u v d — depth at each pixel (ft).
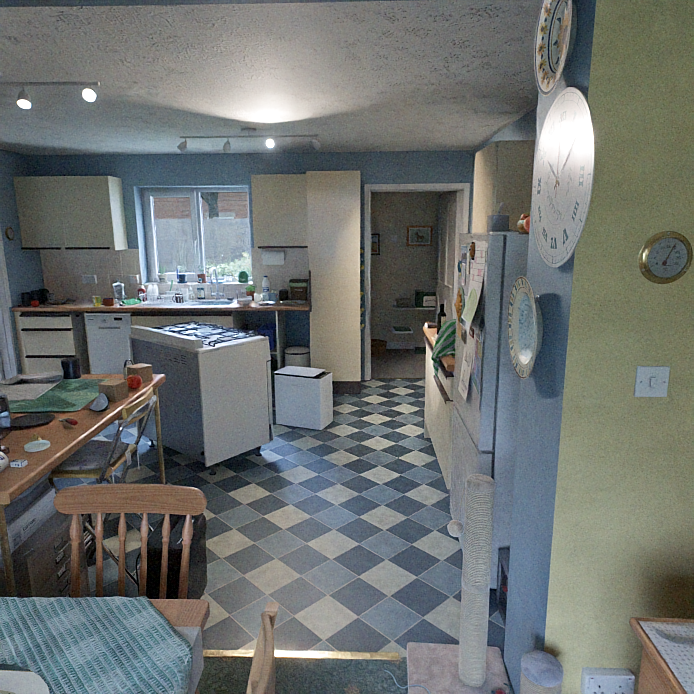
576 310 4.826
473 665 6.581
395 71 8.984
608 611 5.452
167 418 13.105
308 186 16.895
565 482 5.175
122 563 5.691
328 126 13.840
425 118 12.929
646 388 4.928
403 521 10.493
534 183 5.604
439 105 11.550
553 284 5.247
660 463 5.106
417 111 12.130
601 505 5.213
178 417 12.773
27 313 18.082
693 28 4.331
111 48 7.753
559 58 5.025
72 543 5.652
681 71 4.398
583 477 5.159
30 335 18.175
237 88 9.997
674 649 3.456
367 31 7.137
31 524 6.564
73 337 18.154
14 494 5.473
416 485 11.940
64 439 6.696
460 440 9.397
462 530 6.394
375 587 8.591
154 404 8.808
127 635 4.120
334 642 7.471
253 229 18.141
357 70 8.906
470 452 8.530
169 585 7.662
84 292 19.770
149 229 19.825
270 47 7.738
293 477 12.371
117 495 5.673
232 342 12.526
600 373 4.941
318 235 17.202
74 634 4.141
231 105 11.383
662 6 4.304
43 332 18.140
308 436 14.778
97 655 3.940
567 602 5.444
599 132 4.511
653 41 4.358
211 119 12.841
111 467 7.928
